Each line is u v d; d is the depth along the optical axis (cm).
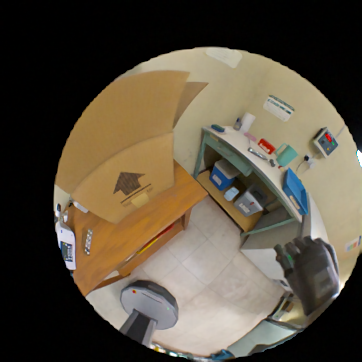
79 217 11.2
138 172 15.4
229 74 18.6
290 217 51.8
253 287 85.2
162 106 7.2
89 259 8.6
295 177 60.1
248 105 59.0
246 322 52.8
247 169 57.3
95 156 5.1
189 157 84.0
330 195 43.8
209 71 14.5
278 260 13.2
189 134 59.3
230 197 101.8
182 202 29.1
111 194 12.6
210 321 51.8
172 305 43.0
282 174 59.0
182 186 31.5
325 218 56.3
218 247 100.2
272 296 80.1
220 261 93.5
